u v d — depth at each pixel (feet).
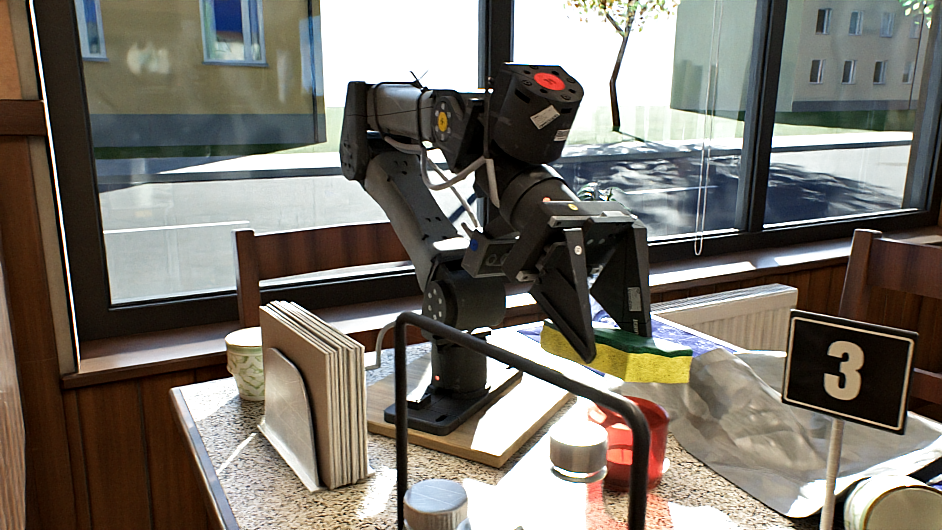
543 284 1.899
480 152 2.189
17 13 3.700
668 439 2.363
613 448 2.165
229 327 4.895
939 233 8.344
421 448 2.289
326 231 4.044
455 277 2.370
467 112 2.070
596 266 2.091
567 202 1.893
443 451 2.255
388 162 2.797
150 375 4.268
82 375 4.096
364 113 2.811
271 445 2.307
